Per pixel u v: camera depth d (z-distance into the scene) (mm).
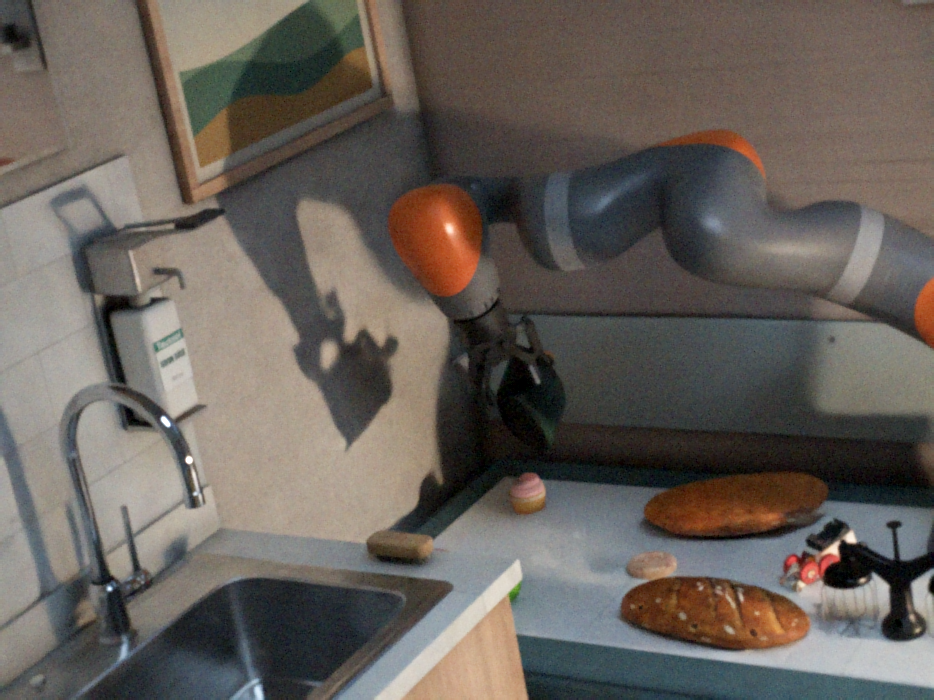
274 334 2702
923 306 2318
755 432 2920
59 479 2311
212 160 2550
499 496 3012
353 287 2876
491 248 3062
